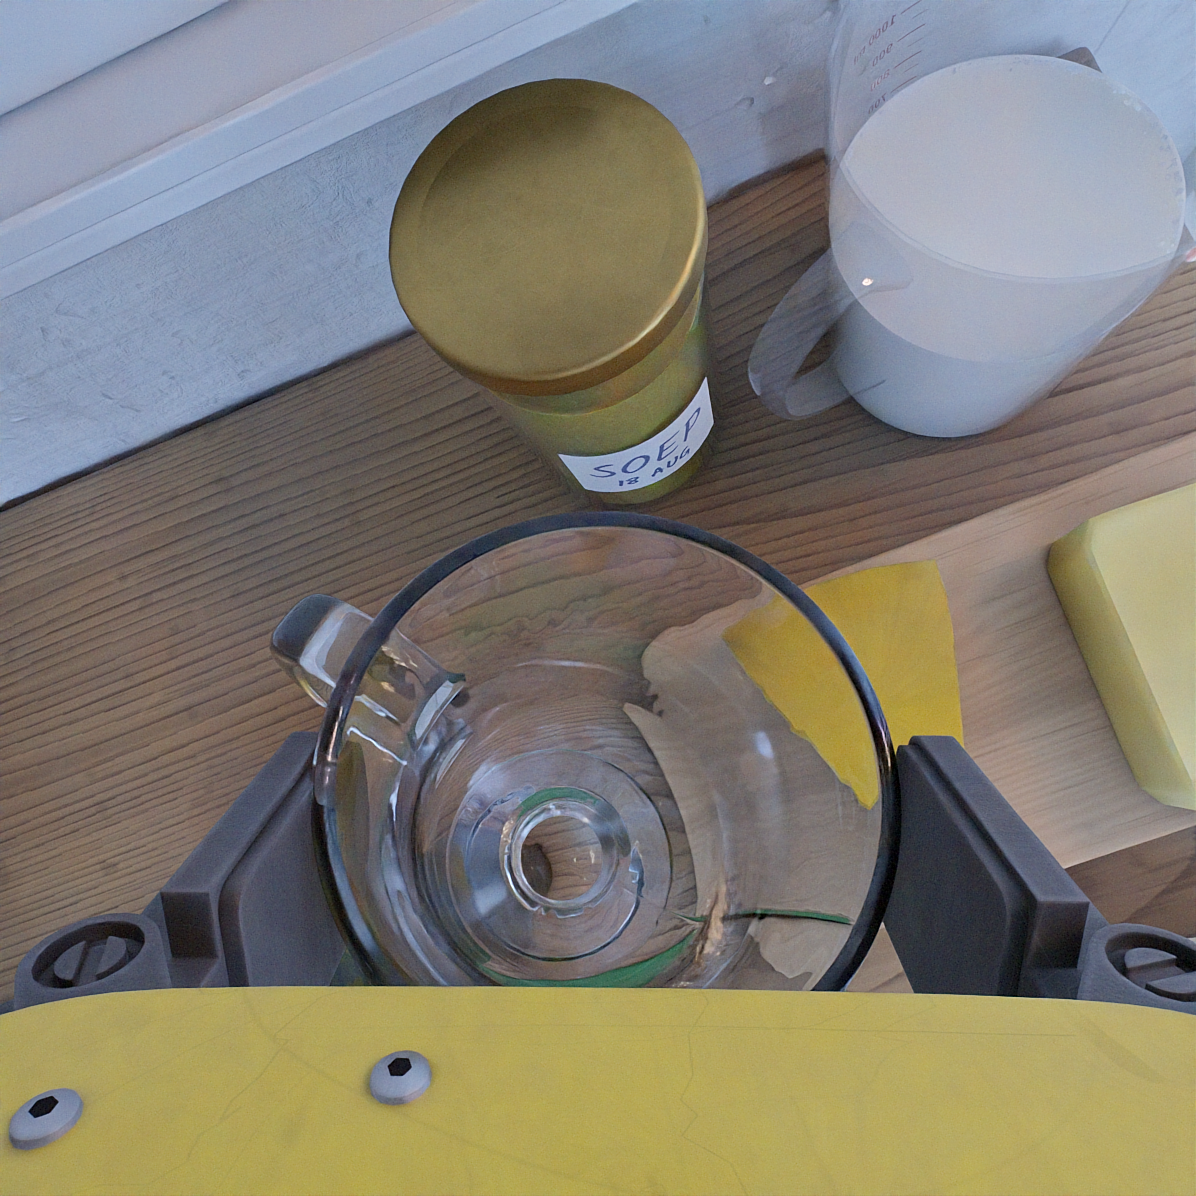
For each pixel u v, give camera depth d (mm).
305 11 221
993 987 91
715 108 339
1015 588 322
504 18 206
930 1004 56
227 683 395
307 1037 53
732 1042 53
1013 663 318
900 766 121
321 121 217
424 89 217
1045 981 85
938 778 111
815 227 373
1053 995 84
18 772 410
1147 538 277
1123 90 269
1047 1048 52
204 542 408
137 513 418
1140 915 313
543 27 211
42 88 228
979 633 322
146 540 414
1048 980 86
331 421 405
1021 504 326
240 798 104
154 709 401
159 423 420
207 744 393
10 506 449
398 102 218
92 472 443
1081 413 342
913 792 115
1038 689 315
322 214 326
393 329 409
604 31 289
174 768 394
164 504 415
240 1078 50
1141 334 342
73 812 401
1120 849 304
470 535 383
